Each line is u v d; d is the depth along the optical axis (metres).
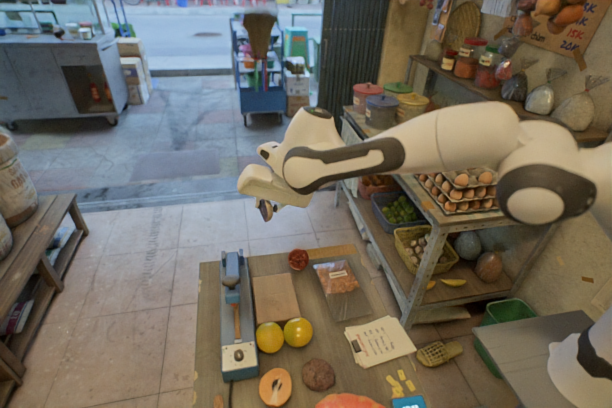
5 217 1.715
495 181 1.193
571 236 1.297
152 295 1.820
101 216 2.340
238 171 2.891
